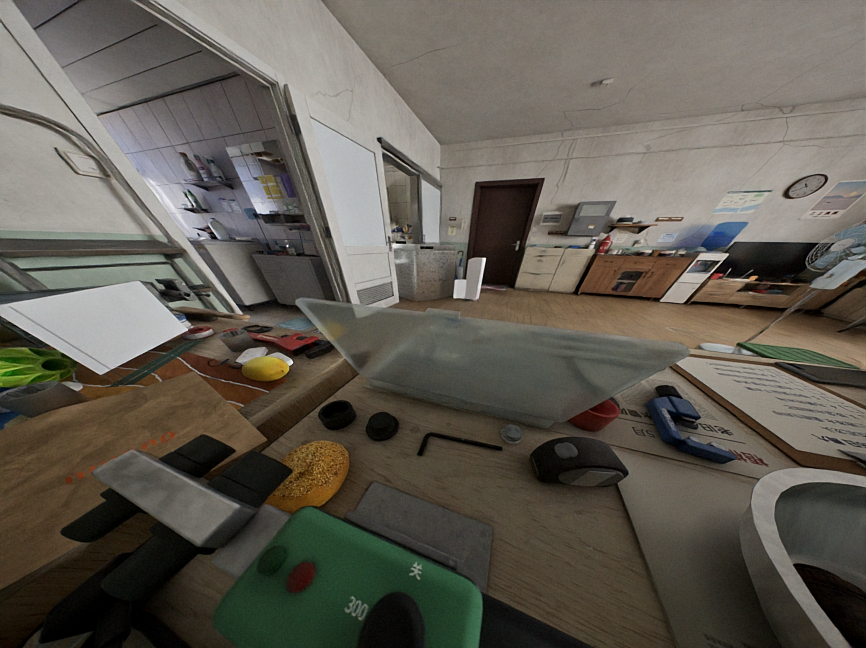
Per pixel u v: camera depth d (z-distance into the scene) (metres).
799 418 0.289
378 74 1.807
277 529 0.094
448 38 1.503
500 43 1.532
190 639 0.123
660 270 3.040
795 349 1.396
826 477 0.148
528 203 3.418
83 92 1.712
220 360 0.369
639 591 0.143
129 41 1.253
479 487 0.202
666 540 0.166
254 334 0.439
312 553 0.076
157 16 0.829
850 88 1.885
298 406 0.320
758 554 0.121
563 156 2.845
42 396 0.234
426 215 3.255
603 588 0.144
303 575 0.069
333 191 1.629
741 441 0.254
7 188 0.652
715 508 0.187
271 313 2.453
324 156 1.491
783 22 1.349
